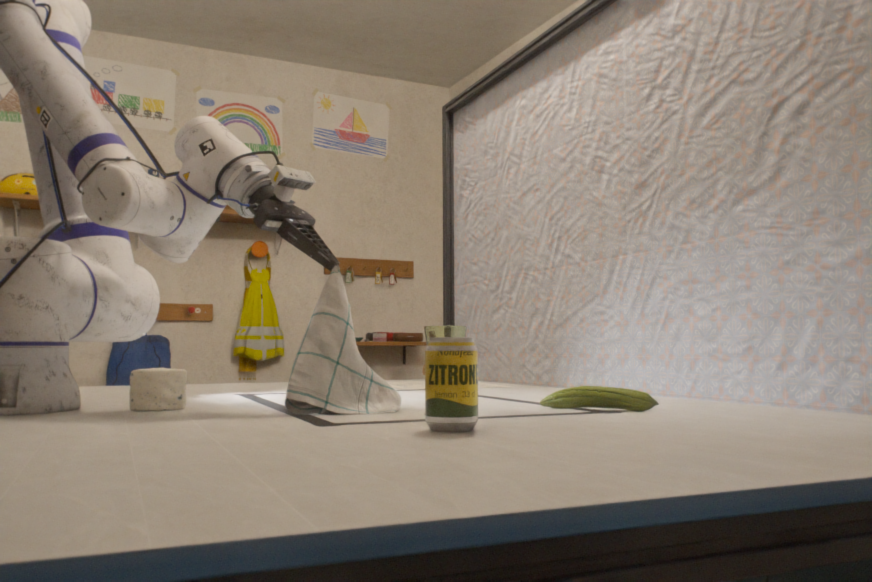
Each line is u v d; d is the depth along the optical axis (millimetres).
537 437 866
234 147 1328
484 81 2304
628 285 1674
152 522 449
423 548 447
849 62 1180
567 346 1892
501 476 604
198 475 615
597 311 1778
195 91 3683
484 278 2324
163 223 1283
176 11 3312
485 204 2329
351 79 4044
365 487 559
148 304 1469
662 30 1589
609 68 1757
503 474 614
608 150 1753
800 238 1257
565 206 1915
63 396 1247
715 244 1434
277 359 3776
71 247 1387
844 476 598
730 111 1407
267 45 3688
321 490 548
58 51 1482
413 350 4101
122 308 1407
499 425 1001
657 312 1582
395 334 3913
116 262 1418
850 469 632
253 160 1320
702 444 798
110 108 3511
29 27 1335
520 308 2114
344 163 3996
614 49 1741
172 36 3577
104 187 1203
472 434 898
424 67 3985
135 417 1140
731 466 650
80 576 376
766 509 552
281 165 1290
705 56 1470
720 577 544
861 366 1149
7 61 1307
